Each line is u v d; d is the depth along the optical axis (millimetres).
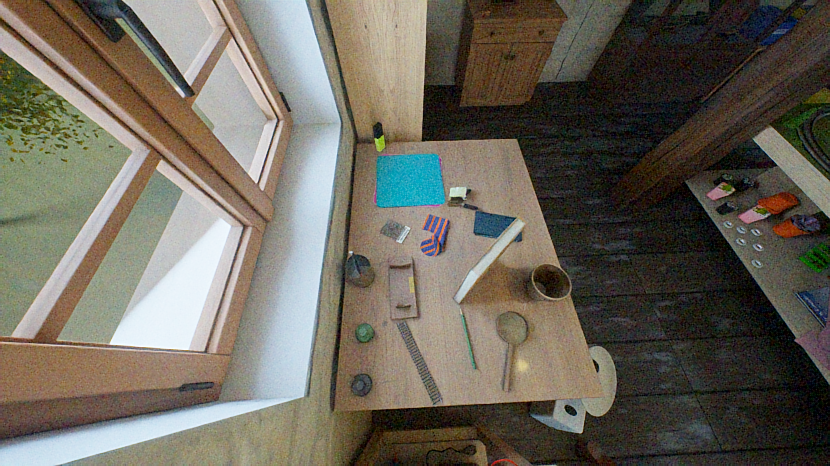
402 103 1030
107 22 331
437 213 960
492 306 795
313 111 934
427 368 711
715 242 1846
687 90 2451
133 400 384
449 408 1368
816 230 1440
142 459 214
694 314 1602
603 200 2023
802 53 1034
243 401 514
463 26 2239
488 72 2244
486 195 1000
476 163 1080
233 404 470
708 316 1597
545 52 2113
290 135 947
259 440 370
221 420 317
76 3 305
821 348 1237
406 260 855
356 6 748
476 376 703
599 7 2204
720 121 1311
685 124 1477
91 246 337
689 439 1305
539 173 2157
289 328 622
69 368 296
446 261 867
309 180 844
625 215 1955
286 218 773
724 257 1789
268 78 765
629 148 2299
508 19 1886
